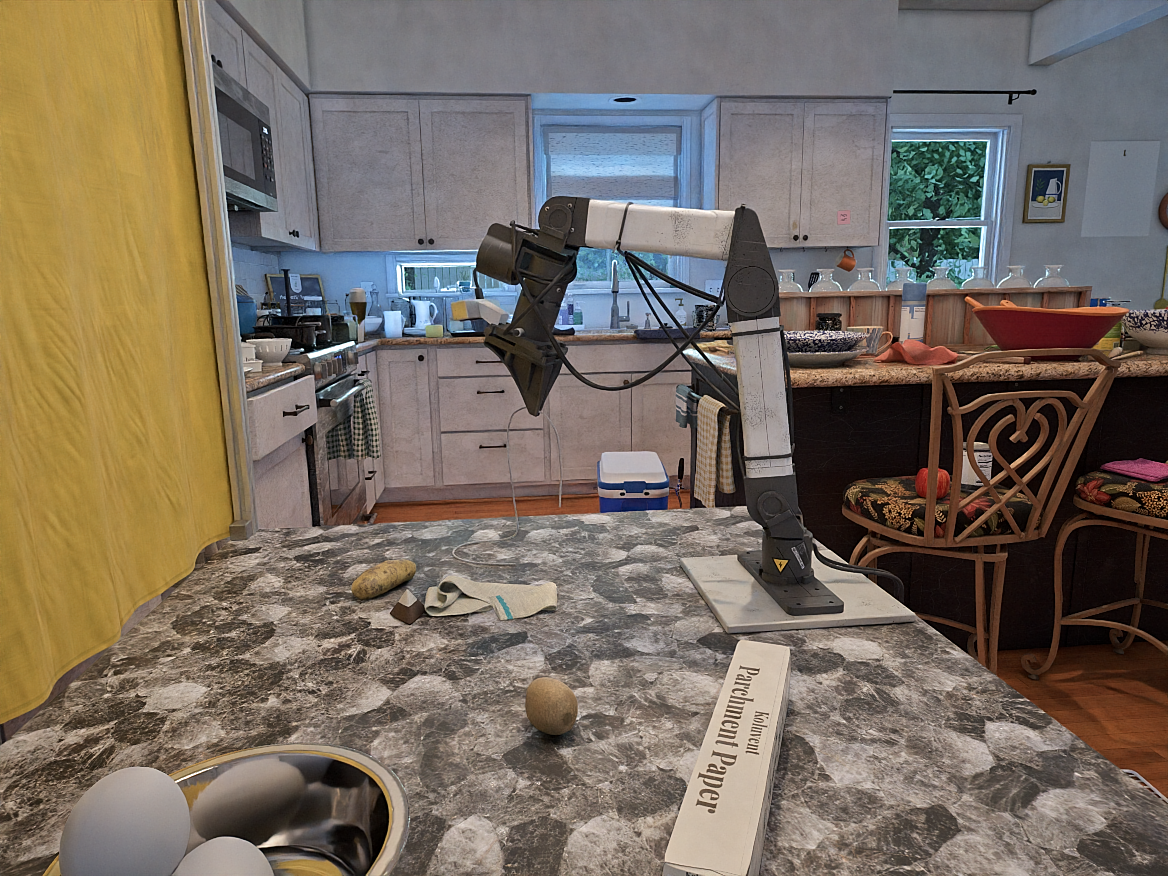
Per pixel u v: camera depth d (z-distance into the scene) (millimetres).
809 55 4065
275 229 3217
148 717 701
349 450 3086
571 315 4447
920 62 4470
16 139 733
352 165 3952
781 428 910
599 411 4018
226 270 1167
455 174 4013
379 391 3872
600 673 765
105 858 396
